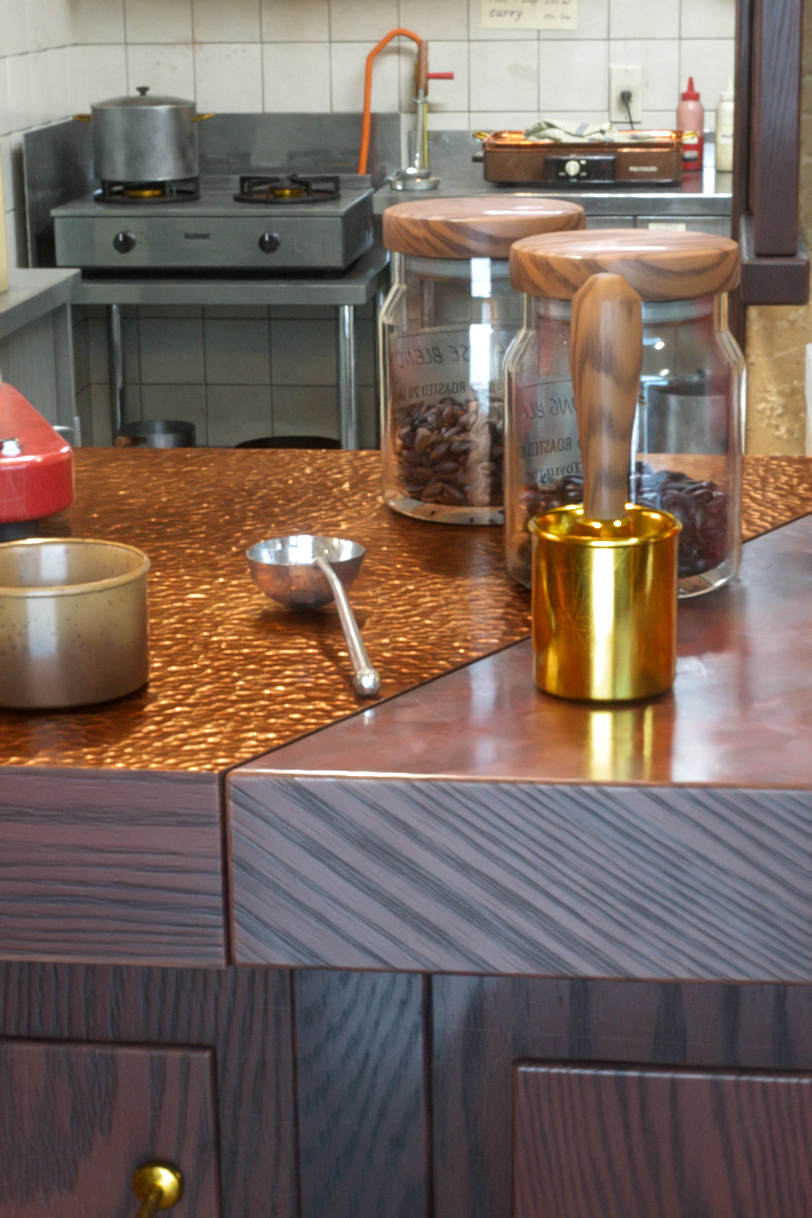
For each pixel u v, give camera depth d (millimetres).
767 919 781
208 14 5333
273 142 5377
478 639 933
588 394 838
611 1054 1039
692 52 5228
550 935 790
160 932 807
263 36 5331
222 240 4909
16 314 3428
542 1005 1037
